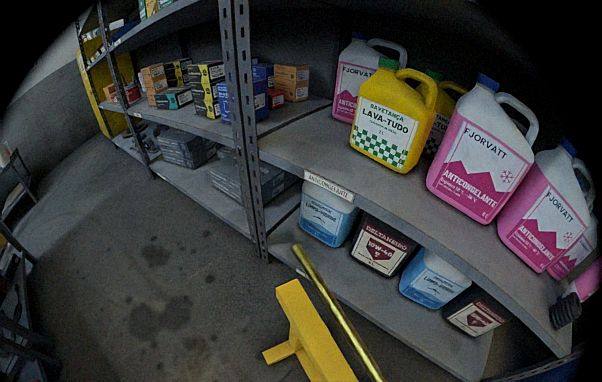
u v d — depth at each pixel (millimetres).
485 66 281
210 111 579
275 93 597
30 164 1282
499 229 343
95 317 737
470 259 315
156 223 1038
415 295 660
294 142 496
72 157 1701
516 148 211
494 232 355
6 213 914
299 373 676
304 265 301
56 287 795
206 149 1090
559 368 279
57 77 975
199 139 1010
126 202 1142
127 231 1011
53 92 1061
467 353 566
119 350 673
